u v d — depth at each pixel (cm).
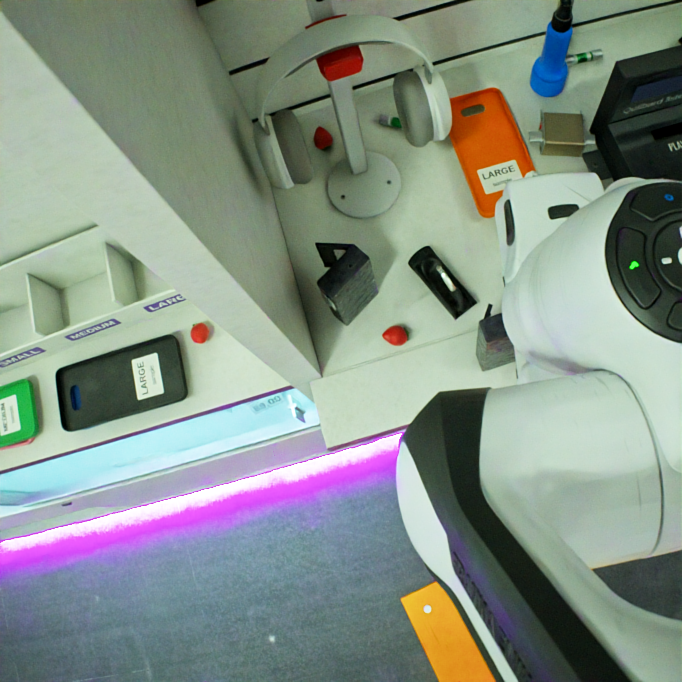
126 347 72.7
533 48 77.7
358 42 47.8
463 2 67.6
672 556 138.7
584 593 17.0
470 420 27.4
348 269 61.3
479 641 22.0
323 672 144.3
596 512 25.2
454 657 139.7
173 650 150.9
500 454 25.7
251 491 159.2
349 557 151.1
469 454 25.9
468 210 73.0
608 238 23.7
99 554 160.5
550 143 70.6
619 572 140.0
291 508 156.5
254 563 154.1
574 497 25.3
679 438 24.3
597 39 76.8
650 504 25.1
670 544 26.1
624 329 23.5
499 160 72.8
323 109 79.8
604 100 66.2
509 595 18.3
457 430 27.0
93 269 76.2
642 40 75.8
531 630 16.7
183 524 159.5
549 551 19.3
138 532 160.6
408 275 72.0
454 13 68.9
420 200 74.3
